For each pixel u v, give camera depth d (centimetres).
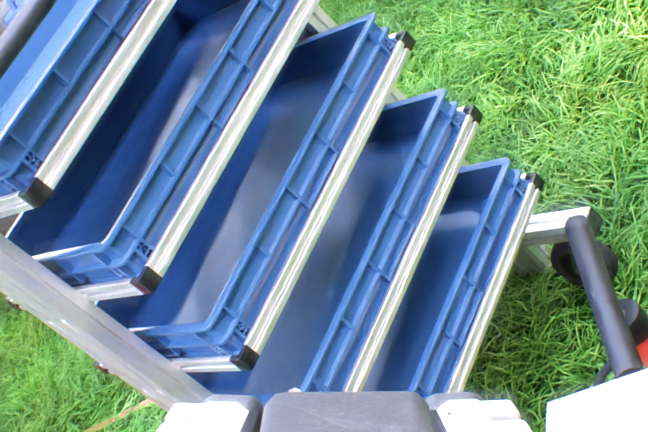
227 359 152.1
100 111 140.8
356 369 163.2
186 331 152.5
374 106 173.0
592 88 247.7
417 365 185.7
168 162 148.8
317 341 176.0
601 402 74.8
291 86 198.8
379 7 361.2
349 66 171.0
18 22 128.1
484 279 186.5
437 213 178.2
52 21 181.7
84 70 142.3
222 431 22.5
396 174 191.8
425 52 317.3
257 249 156.1
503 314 222.8
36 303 153.1
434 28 328.1
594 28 265.6
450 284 193.5
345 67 171.0
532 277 221.7
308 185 162.8
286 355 179.8
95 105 141.2
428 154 181.4
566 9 278.5
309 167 164.7
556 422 76.6
